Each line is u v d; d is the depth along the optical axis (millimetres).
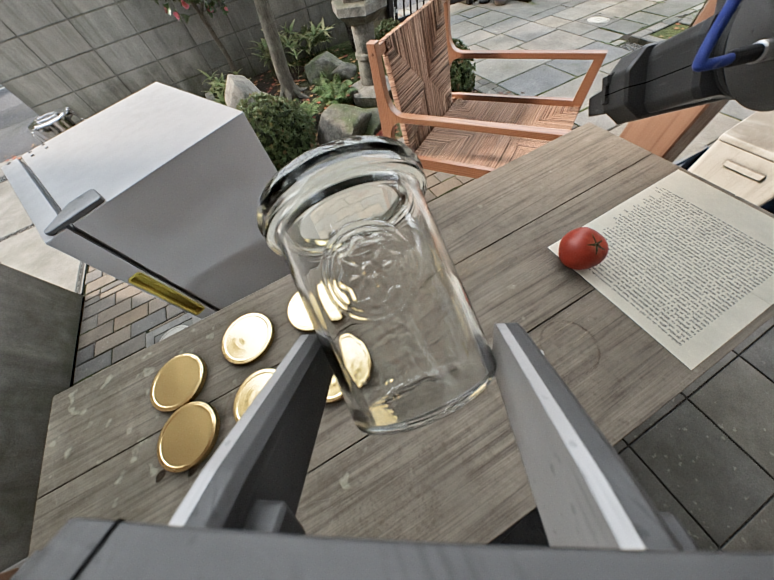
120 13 2096
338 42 2969
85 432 373
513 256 429
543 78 2079
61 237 441
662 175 475
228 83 1862
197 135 549
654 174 479
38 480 968
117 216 489
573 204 468
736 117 1574
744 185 906
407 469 302
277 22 2600
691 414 870
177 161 524
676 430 854
